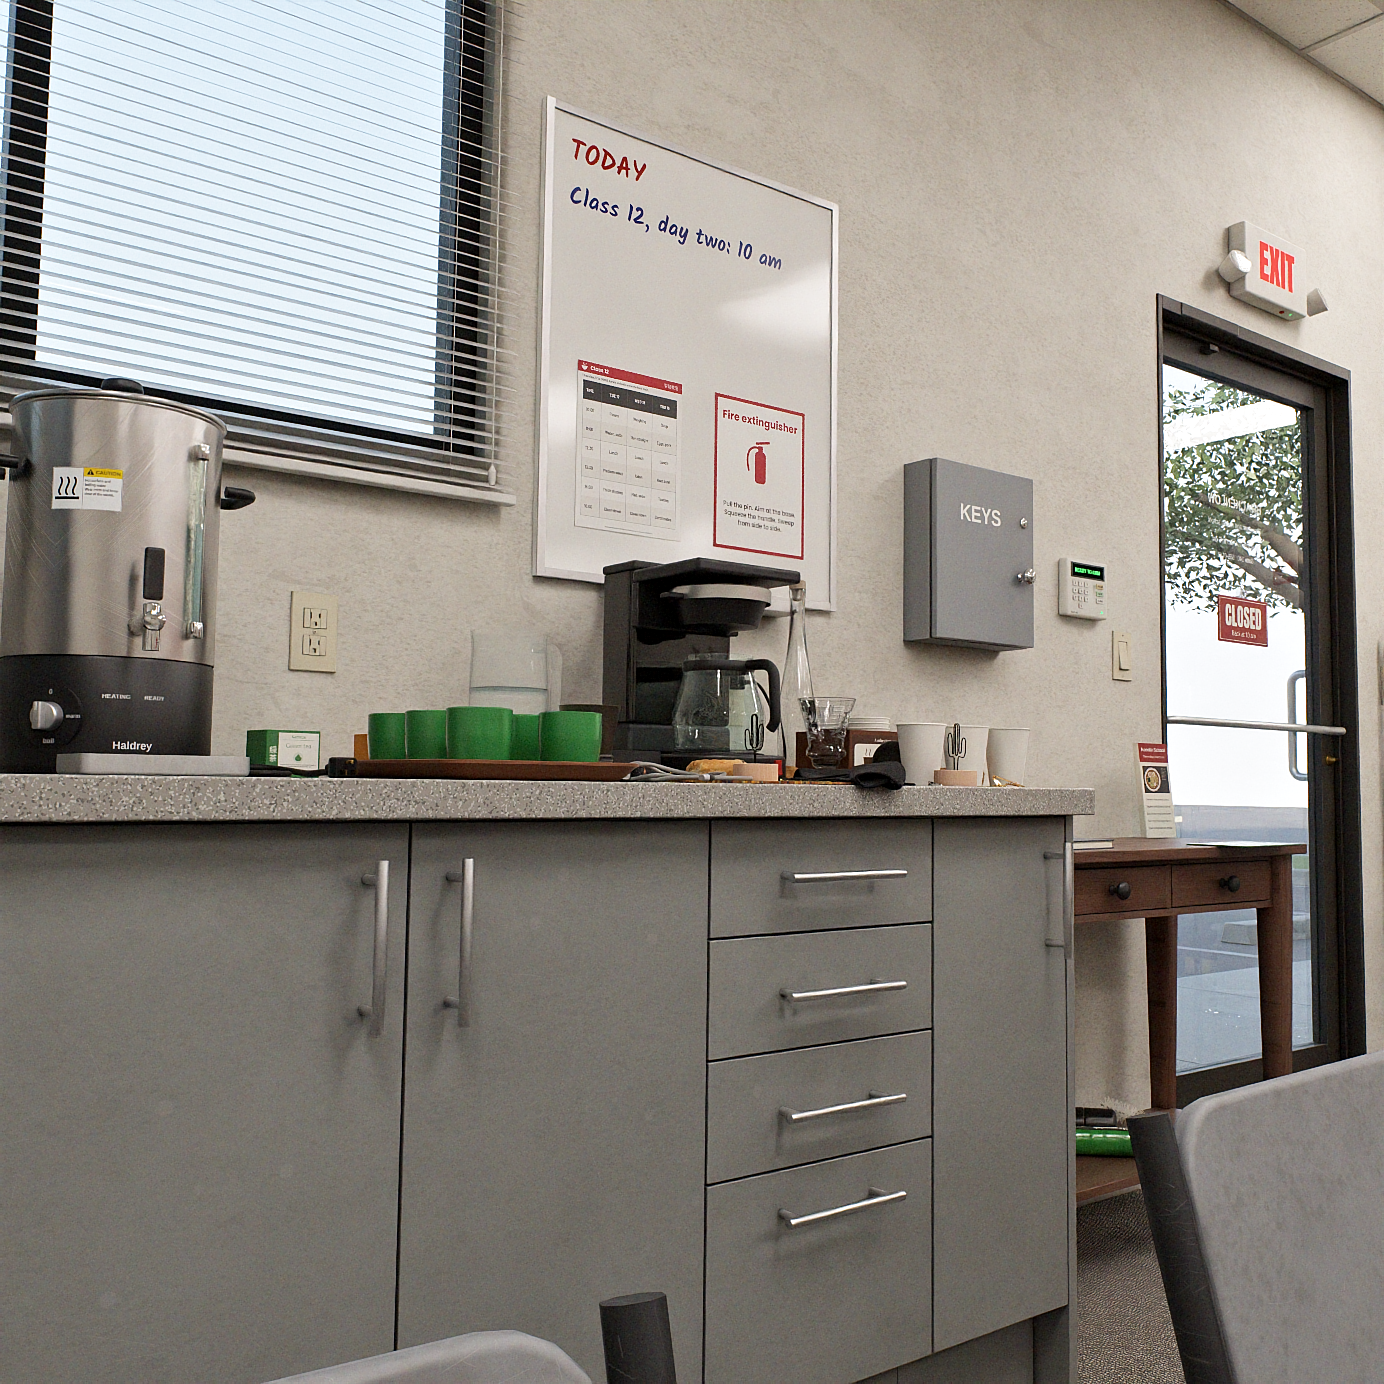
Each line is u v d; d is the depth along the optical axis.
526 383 2.157
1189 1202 0.471
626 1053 1.501
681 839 1.564
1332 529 3.835
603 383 2.233
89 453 1.396
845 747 2.044
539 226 2.188
